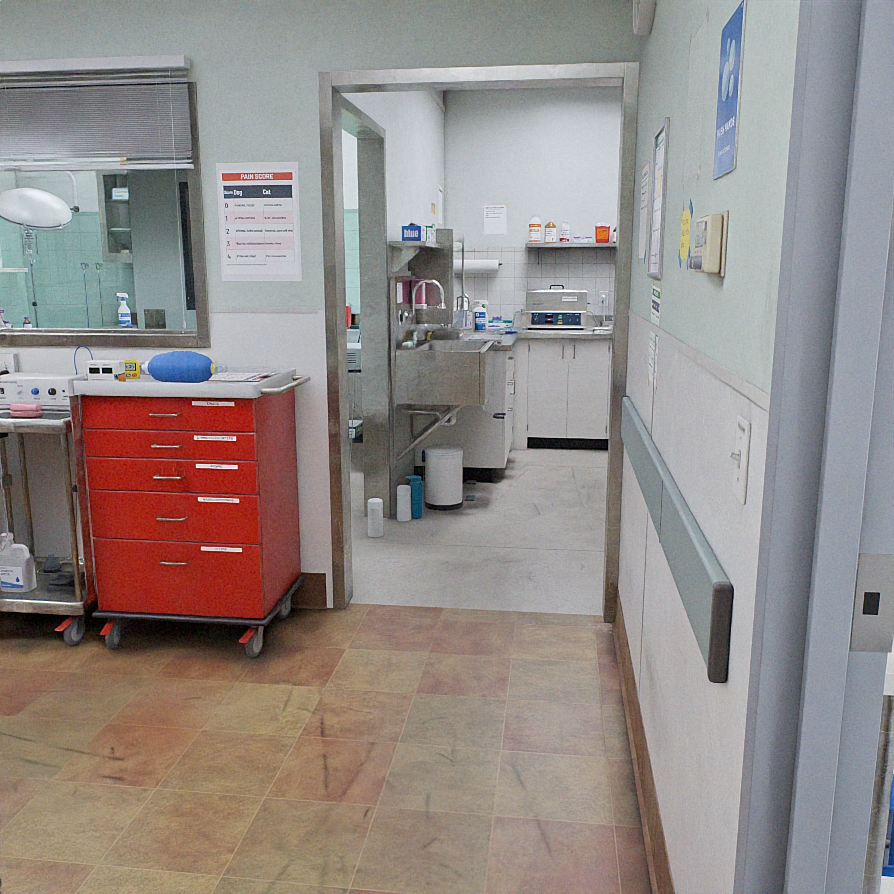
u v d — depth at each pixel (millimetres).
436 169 6397
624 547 3122
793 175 938
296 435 3427
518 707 2751
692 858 1538
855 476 959
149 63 3137
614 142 6621
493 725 2643
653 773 2123
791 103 998
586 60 3015
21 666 3038
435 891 1942
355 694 2836
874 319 923
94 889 1950
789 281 944
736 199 1296
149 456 2998
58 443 3568
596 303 6878
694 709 1555
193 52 3183
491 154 6755
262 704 2772
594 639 3251
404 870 2009
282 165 3222
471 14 3034
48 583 3390
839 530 973
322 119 3159
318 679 2939
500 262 6911
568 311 6596
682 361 1806
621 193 3076
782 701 1038
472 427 5545
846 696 1026
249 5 3124
